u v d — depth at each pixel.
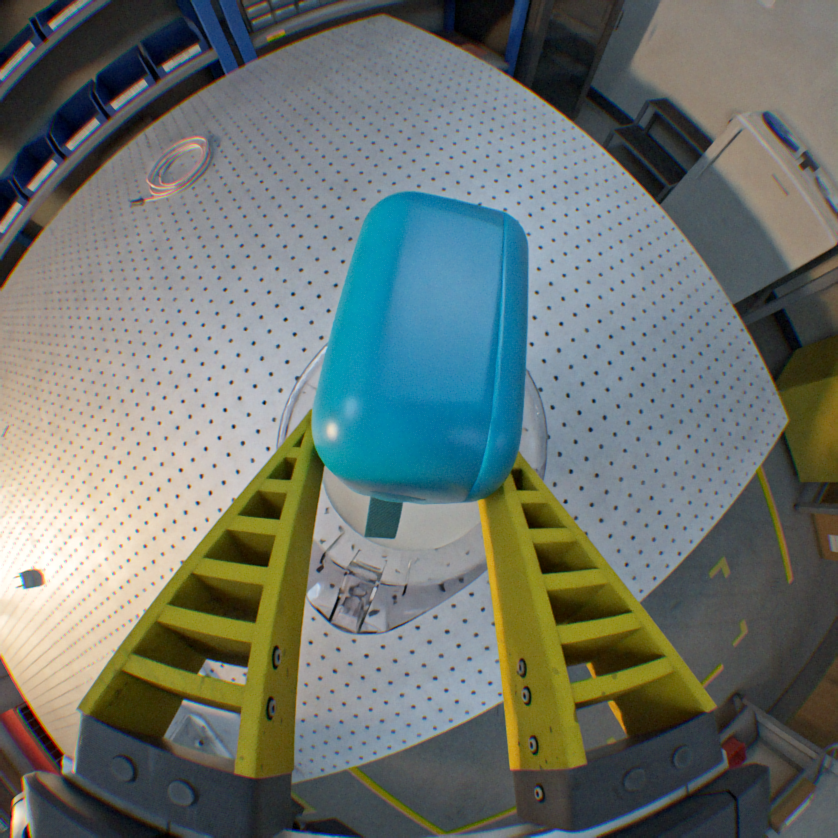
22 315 0.455
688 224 1.142
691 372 0.428
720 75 0.695
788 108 0.511
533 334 0.433
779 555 1.234
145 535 0.411
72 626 0.392
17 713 0.322
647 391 0.425
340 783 1.153
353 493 0.286
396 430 0.064
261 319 0.439
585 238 0.448
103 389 0.433
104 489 0.418
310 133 0.473
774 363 1.337
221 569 0.056
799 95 0.403
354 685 0.391
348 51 0.505
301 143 0.471
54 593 0.398
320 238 0.449
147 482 0.419
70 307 0.451
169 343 0.438
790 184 0.569
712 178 0.873
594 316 0.436
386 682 0.392
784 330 1.327
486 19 0.841
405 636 0.399
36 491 0.417
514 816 1.110
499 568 0.077
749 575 1.232
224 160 0.472
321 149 0.468
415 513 0.284
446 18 0.918
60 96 0.375
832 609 1.162
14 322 0.455
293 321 0.438
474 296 0.071
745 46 0.438
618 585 0.060
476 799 1.135
